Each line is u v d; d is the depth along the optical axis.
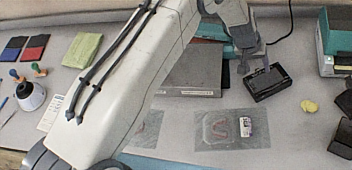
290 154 0.816
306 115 0.870
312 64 0.962
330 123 0.841
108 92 0.326
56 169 0.307
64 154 0.318
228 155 0.849
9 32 1.356
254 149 0.845
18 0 1.220
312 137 0.830
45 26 1.319
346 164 0.766
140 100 0.357
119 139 0.341
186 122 0.931
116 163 0.346
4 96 1.131
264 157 0.826
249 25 0.670
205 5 0.411
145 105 0.371
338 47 0.838
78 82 0.343
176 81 0.948
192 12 0.403
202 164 0.849
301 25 1.060
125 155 0.471
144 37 0.364
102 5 1.199
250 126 0.877
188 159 0.864
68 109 0.327
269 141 0.848
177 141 0.901
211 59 0.971
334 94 0.889
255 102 0.926
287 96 0.916
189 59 0.987
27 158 0.321
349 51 0.838
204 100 0.962
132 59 0.352
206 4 0.410
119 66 0.351
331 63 0.857
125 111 0.331
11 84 1.160
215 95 0.947
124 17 1.214
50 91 1.098
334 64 0.858
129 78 0.338
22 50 1.261
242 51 0.761
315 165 0.785
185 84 0.936
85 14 1.225
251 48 0.747
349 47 0.829
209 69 0.951
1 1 1.234
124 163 0.463
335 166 0.771
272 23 1.088
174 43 0.392
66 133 0.326
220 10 0.561
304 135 0.838
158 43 0.359
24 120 1.046
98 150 0.314
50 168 0.310
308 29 1.045
